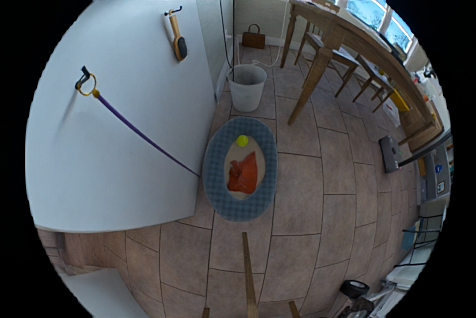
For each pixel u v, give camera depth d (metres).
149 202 0.303
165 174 0.387
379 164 0.746
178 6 0.185
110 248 0.539
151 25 0.151
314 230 0.627
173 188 0.445
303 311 0.396
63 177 0.062
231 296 0.495
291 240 0.617
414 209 0.494
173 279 0.523
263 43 1.165
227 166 0.706
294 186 0.722
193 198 0.662
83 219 0.091
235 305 0.465
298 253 0.586
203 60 0.526
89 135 0.115
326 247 0.581
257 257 0.591
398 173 0.699
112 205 0.171
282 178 0.739
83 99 0.085
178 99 0.403
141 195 0.270
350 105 0.958
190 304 0.452
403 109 0.742
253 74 0.770
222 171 0.643
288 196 0.704
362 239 0.558
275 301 0.468
